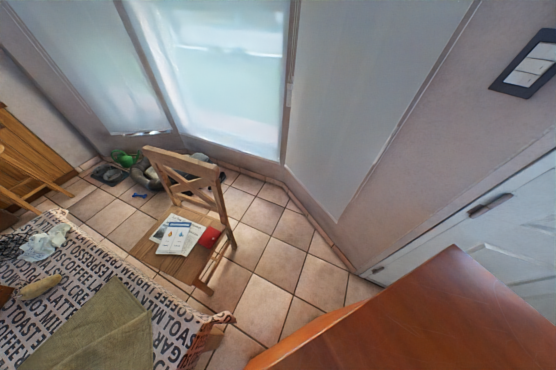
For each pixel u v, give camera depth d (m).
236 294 1.249
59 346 0.509
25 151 1.692
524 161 0.456
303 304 1.204
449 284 0.265
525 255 0.635
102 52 1.435
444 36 0.463
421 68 0.526
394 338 0.225
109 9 1.269
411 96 0.573
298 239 1.519
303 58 0.926
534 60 0.382
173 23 1.173
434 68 0.531
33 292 0.569
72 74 1.510
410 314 0.241
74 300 0.587
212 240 1.038
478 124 0.493
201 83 1.408
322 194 1.234
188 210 1.234
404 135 0.670
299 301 1.215
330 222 1.348
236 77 1.235
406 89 0.578
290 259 1.407
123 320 0.548
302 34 0.874
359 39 0.650
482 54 0.444
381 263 1.062
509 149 0.461
